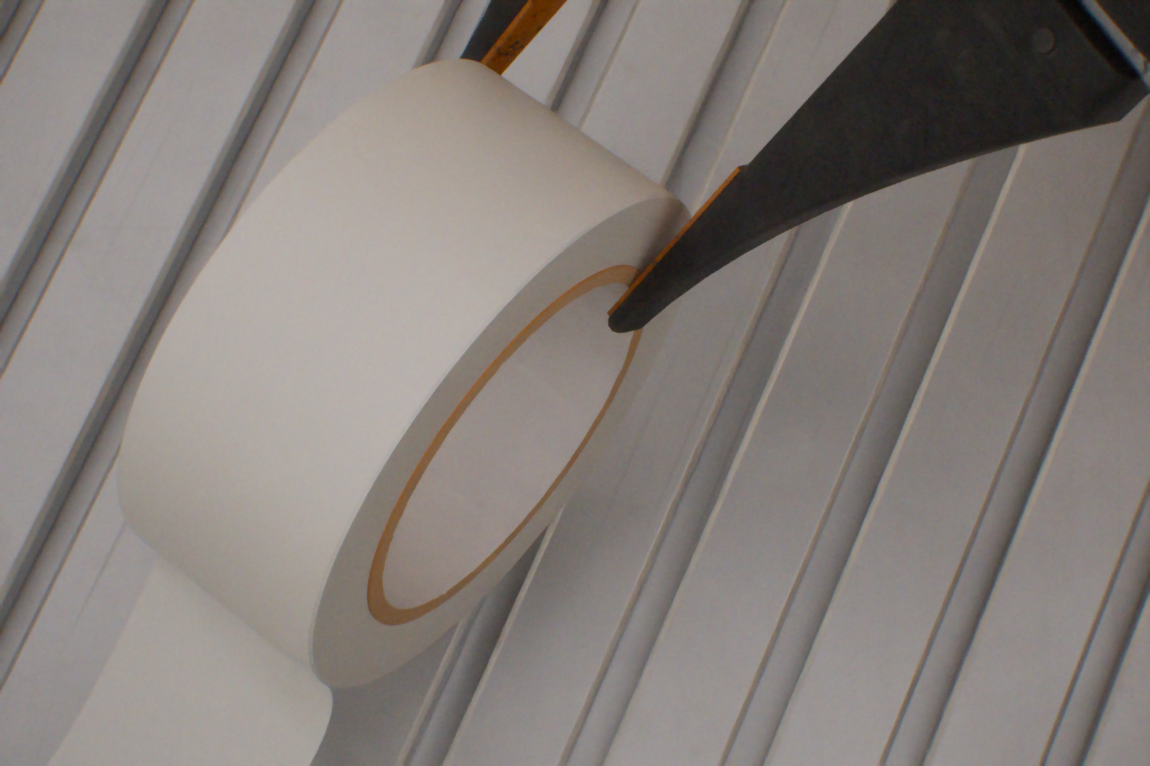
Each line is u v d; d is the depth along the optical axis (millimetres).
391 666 573
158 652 578
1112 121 491
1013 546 673
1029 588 669
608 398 584
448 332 499
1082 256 692
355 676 558
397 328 500
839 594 668
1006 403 682
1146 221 695
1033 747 659
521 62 704
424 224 508
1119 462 678
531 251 506
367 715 659
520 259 505
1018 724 661
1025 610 668
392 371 499
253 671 569
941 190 697
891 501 675
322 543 506
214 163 696
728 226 531
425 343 499
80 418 678
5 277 687
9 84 701
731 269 690
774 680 675
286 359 504
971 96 492
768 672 675
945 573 670
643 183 537
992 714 661
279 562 515
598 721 671
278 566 515
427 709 661
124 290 687
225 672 573
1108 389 683
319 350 503
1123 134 701
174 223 691
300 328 504
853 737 659
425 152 517
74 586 666
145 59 716
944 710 663
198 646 574
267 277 507
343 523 503
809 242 705
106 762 587
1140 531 686
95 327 684
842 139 511
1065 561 671
